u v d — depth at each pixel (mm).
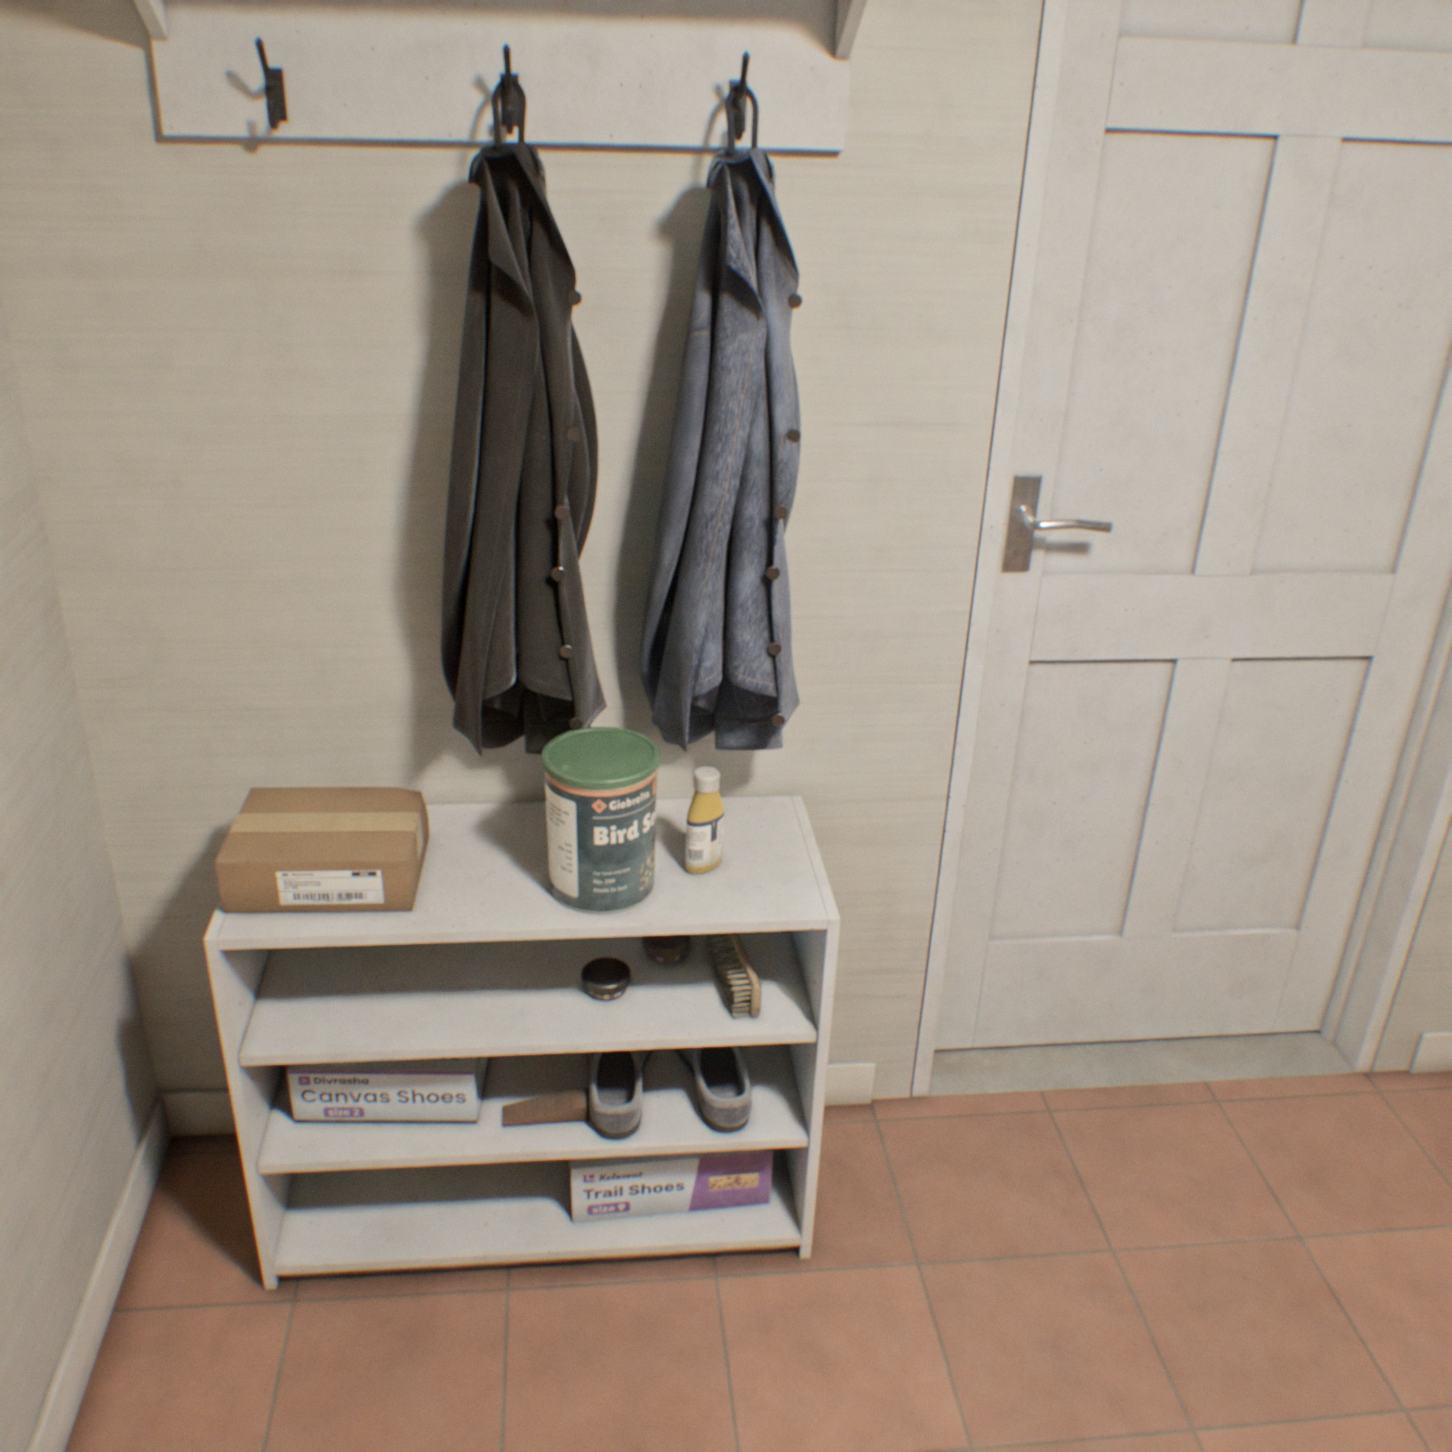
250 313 1669
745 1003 1864
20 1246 1630
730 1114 1922
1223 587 2103
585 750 1733
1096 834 2304
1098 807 2279
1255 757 2267
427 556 1833
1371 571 2132
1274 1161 2247
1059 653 2125
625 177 1644
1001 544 2031
